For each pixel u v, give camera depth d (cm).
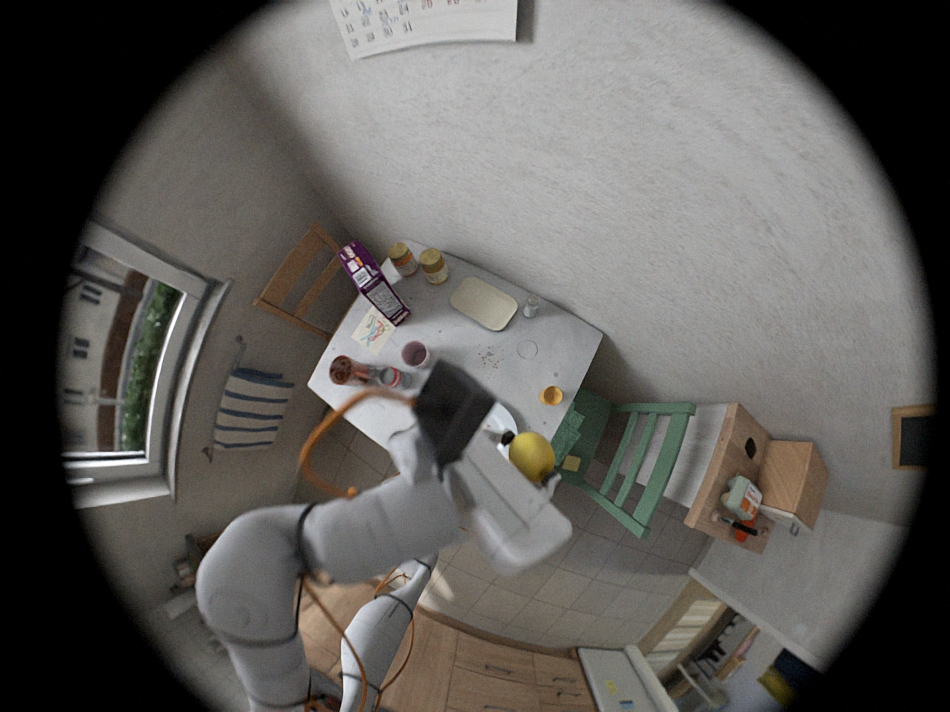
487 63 11.6
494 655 81.4
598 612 108.0
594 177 23.2
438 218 49.5
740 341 30.1
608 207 26.7
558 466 82.8
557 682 65.2
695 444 54.2
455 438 11.3
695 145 11.3
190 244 22.8
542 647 100.9
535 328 60.4
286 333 77.4
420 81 15.2
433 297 61.8
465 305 60.7
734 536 37.8
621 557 115.7
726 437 43.6
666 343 47.6
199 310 38.8
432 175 35.5
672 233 23.9
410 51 10.0
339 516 11.7
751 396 38.7
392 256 53.1
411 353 57.7
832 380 15.1
